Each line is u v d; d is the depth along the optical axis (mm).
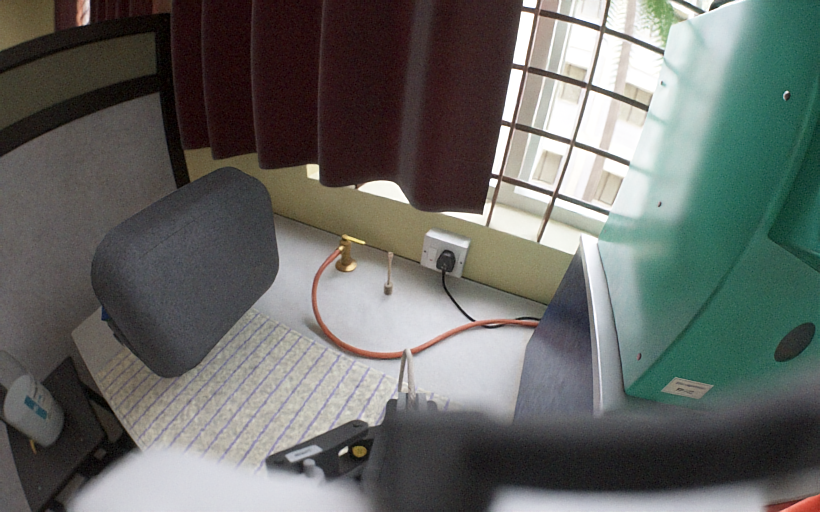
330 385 448
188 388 373
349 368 481
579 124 466
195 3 457
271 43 447
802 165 66
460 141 454
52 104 286
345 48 412
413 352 526
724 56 120
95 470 471
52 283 405
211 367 419
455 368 518
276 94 518
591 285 304
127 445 578
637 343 199
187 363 295
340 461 125
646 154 269
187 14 465
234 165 835
